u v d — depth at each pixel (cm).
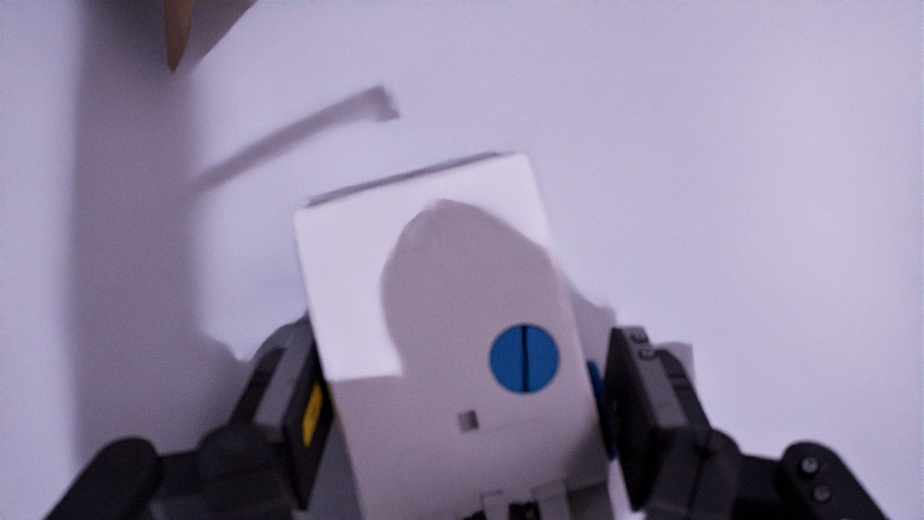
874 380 14.7
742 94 15.5
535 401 11.7
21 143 15.8
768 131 15.4
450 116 15.6
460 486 11.6
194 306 15.2
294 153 15.6
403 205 12.1
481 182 12.1
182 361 15.1
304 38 15.9
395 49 15.8
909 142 15.4
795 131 15.4
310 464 11.6
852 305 14.9
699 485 8.6
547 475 11.6
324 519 14.6
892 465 14.5
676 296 15.1
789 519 8.7
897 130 15.4
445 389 11.8
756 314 15.0
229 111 15.7
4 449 14.9
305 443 11.3
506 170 12.1
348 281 12.0
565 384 11.7
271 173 15.5
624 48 15.7
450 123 15.6
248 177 15.5
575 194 15.3
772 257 15.1
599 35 15.8
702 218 15.2
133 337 15.2
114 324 15.2
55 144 15.8
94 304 15.3
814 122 15.4
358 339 11.9
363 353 11.8
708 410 14.8
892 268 15.0
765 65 15.6
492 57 15.7
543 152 15.5
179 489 9.1
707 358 14.9
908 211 15.2
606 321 15.0
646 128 15.5
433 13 15.9
